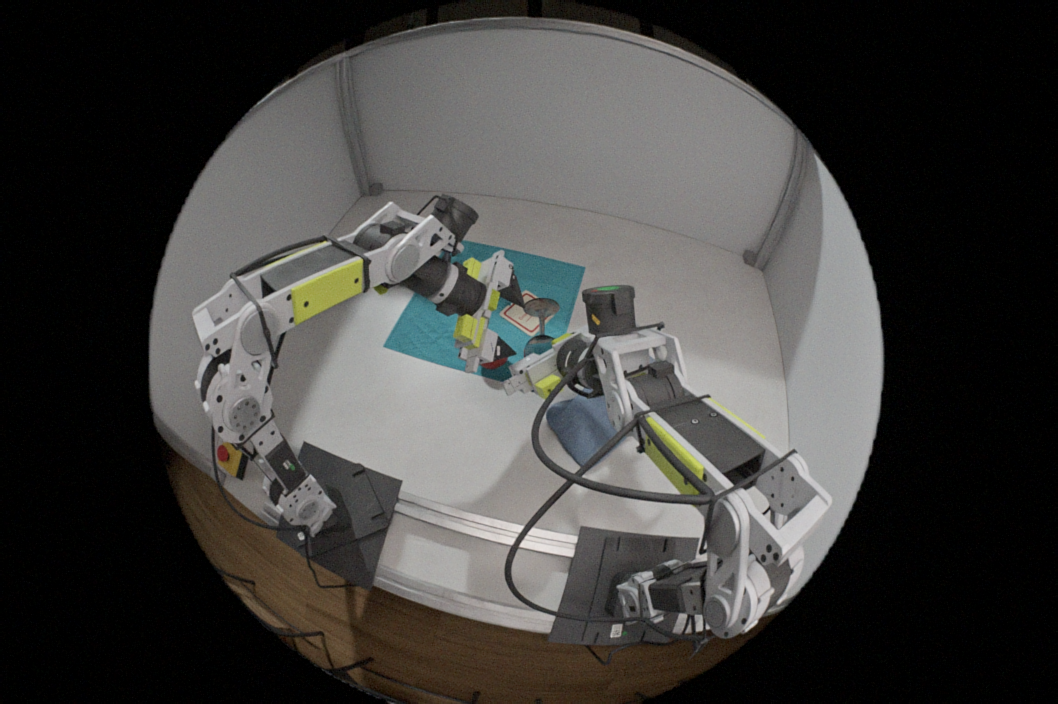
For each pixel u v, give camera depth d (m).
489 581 0.536
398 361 0.756
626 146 0.790
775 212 0.750
